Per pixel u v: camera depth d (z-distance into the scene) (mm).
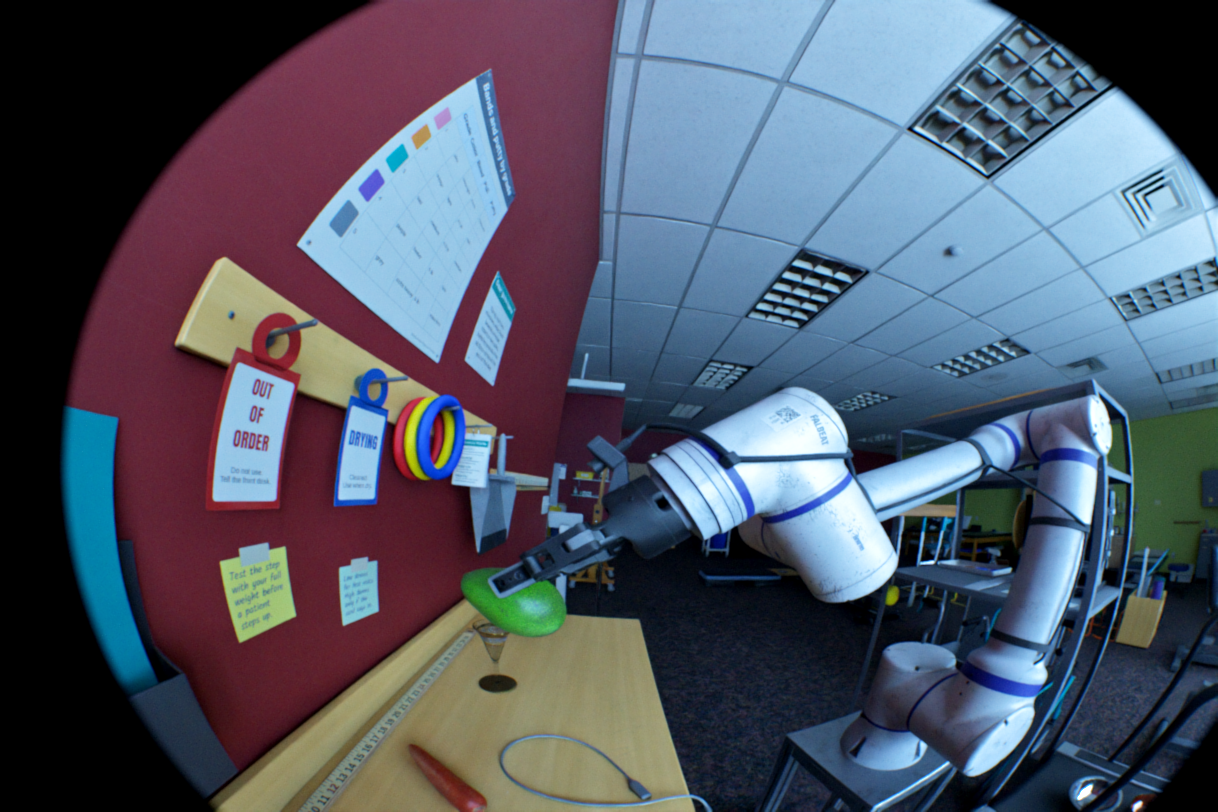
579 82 550
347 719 229
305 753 126
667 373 5075
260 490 172
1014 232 1173
